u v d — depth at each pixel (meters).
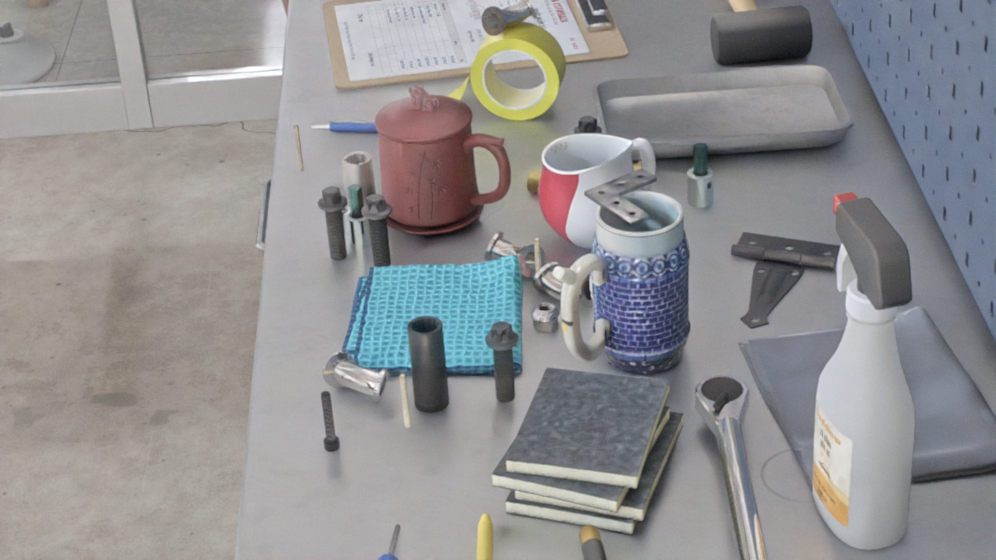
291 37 2.168
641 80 1.967
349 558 1.399
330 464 1.495
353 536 1.420
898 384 1.318
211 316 3.349
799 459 1.466
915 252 1.709
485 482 1.465
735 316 1.638
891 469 1.334
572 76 2.044
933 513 1.405
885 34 1.860
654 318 1.536
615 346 1.558
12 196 3.757
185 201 3.701
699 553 1.382
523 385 1.570
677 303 1.540
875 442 1.320
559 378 1.490
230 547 2.817
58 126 3.957
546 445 1.419
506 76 2.053
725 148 1.860
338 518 1.439
